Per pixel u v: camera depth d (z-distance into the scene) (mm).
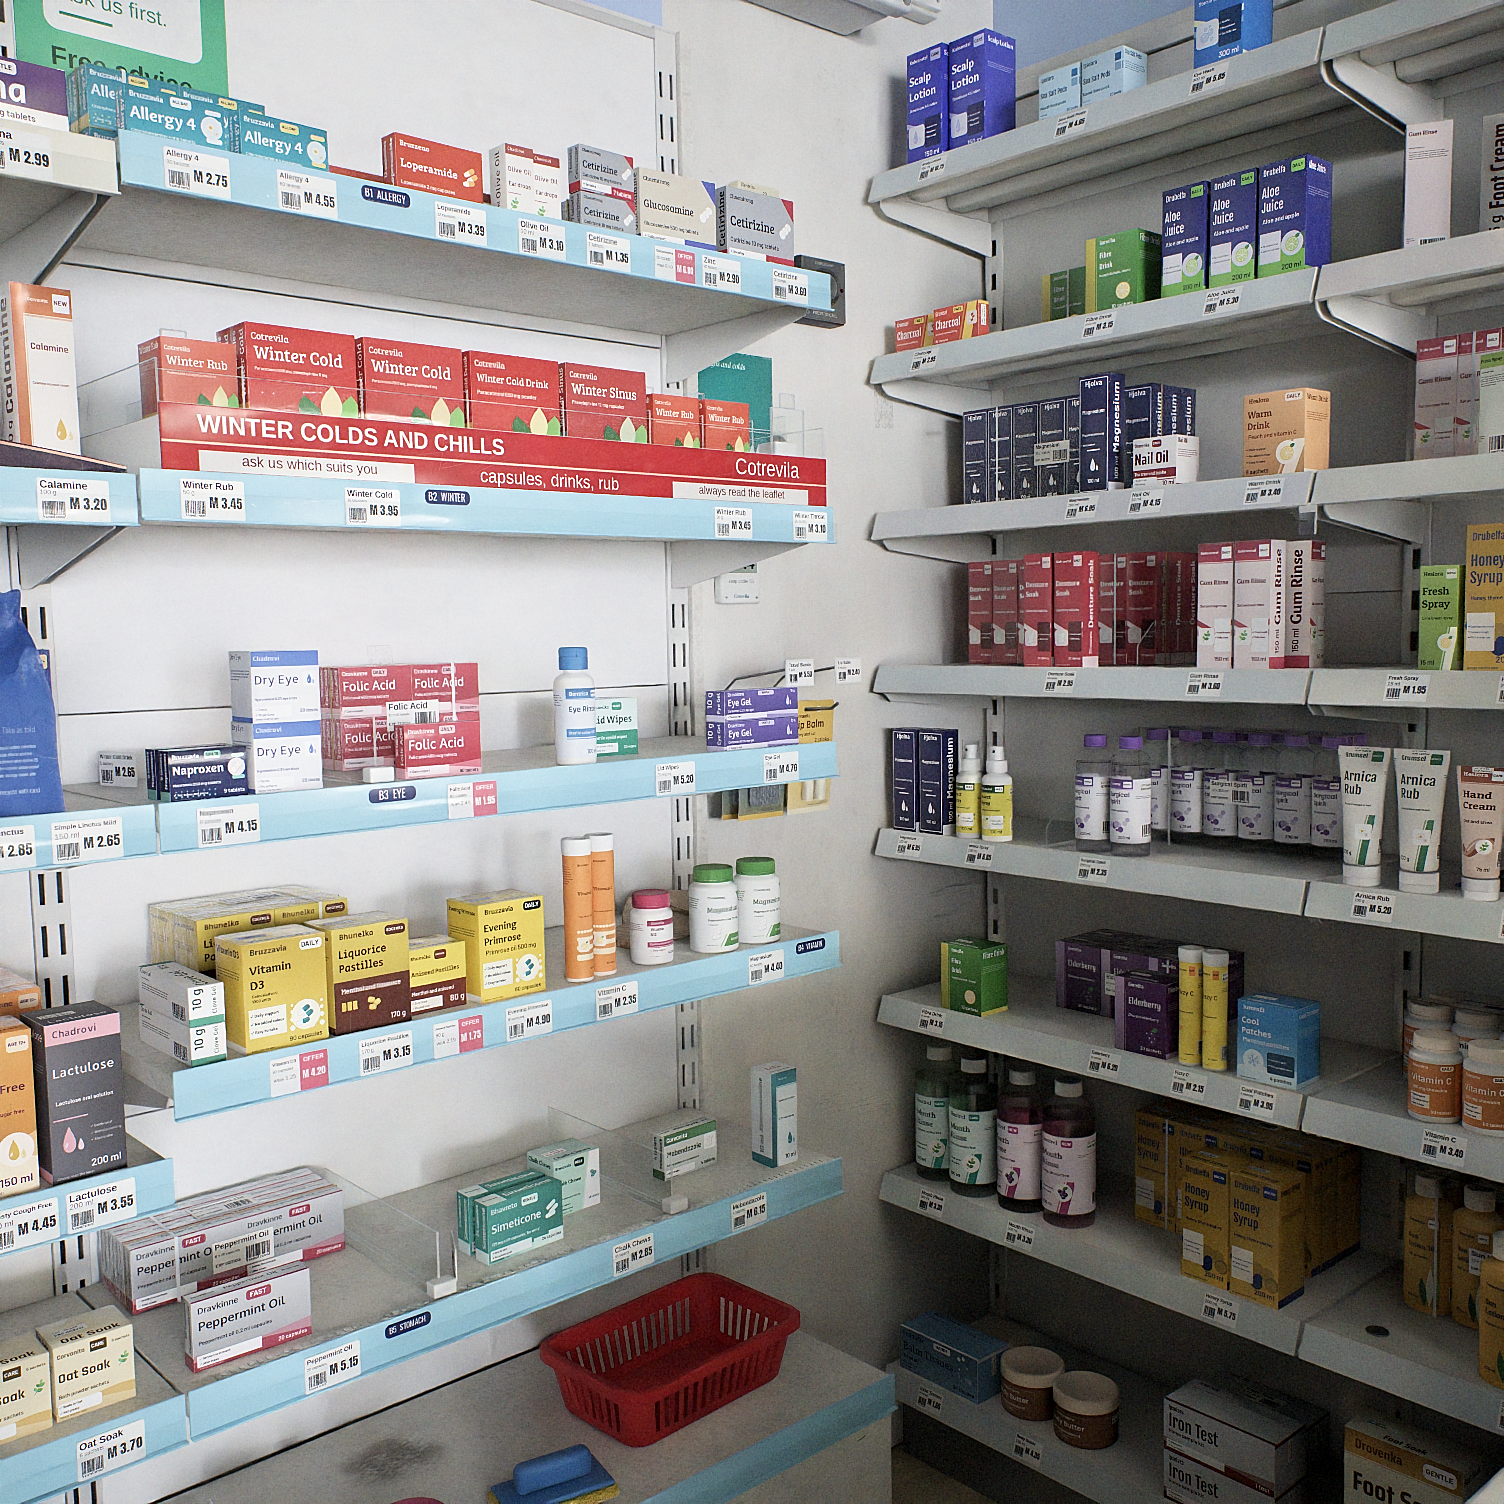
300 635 1562
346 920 1360
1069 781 2236
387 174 1340
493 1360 1775
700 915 1628
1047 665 1953
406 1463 1570
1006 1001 2113
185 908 1433
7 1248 1131
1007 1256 2398
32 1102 1157
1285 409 1681
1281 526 1954
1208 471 2027
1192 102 1717
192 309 1469
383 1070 1333
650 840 1889
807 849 2114
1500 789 1554
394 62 1596
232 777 1267
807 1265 2162
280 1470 1563
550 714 1777
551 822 1787
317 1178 1551
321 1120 1609
